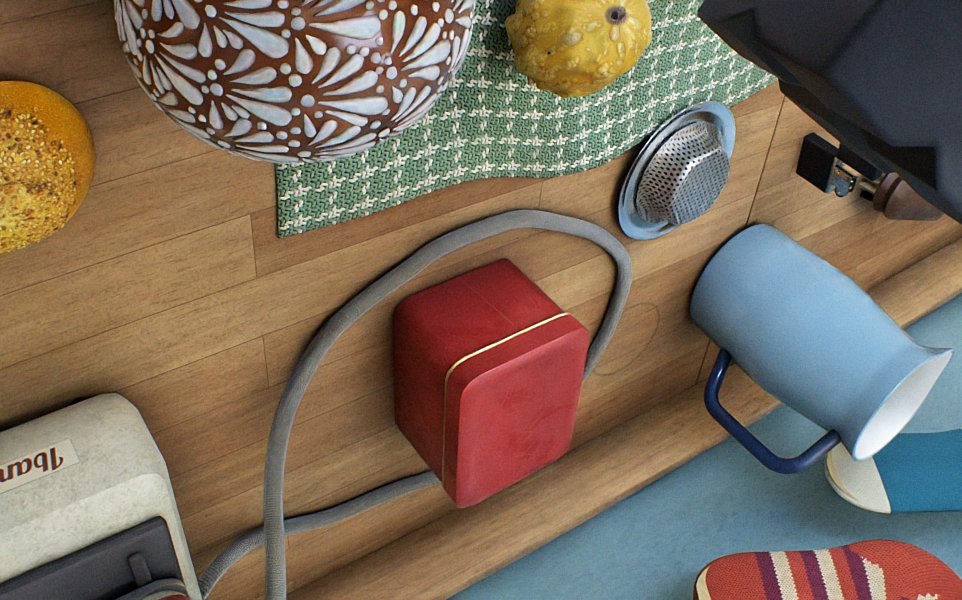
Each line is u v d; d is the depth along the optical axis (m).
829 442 0.695
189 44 0.284
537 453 0.609
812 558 0.690
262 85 0.288
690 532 0.787
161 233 0.432
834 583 0.674
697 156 0.618
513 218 0.568
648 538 0.778
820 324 0.692
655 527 0.788
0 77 0.341
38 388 0.438
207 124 0.302
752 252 0.742
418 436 0.602
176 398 0.499
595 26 0.432
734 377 0.900
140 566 0.425
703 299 0.760
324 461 0.612
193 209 0.435
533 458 0.610
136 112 0.388
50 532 0.396
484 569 0.714
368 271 0.533
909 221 0.987
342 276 0.523
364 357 0.575
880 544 0.706
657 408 0.860
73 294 0.421
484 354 0.530
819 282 0.710
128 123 0.388
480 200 0.554
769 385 0.730
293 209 0.471
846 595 0.667
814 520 0.806
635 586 0.741
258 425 0.553
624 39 0.437
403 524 0.720
